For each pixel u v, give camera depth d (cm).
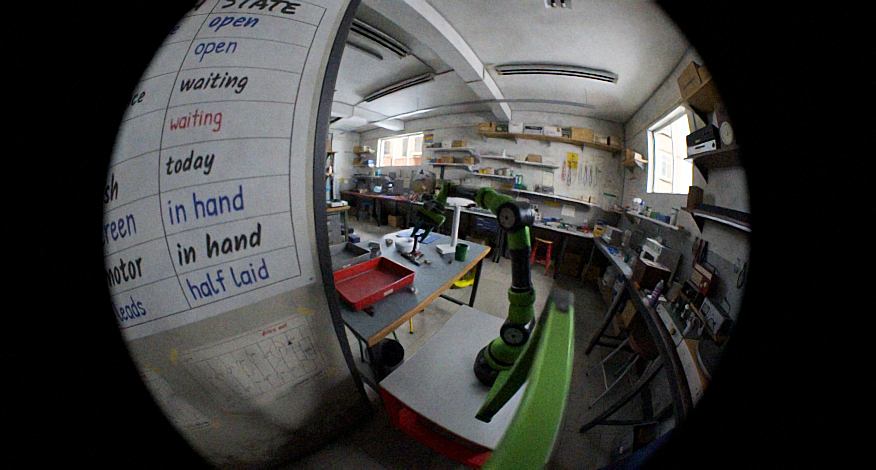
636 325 77.4
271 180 25.6
